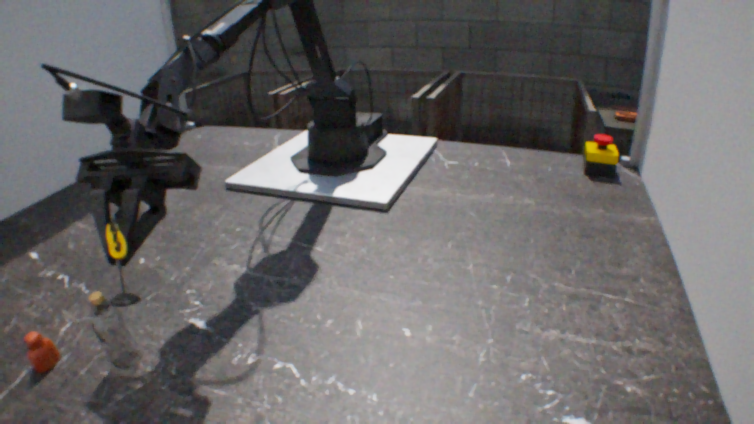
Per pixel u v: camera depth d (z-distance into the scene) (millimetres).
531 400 389
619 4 2531
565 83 1887
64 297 560
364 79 3488
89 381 419
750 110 377
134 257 658
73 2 889
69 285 587
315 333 496
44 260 654
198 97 4188
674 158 627
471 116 3319
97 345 472
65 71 304
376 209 770
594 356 430
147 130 422
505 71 3058
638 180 829
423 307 529
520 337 470
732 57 423
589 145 873
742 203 380
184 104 1316
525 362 435
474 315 510
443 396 405
